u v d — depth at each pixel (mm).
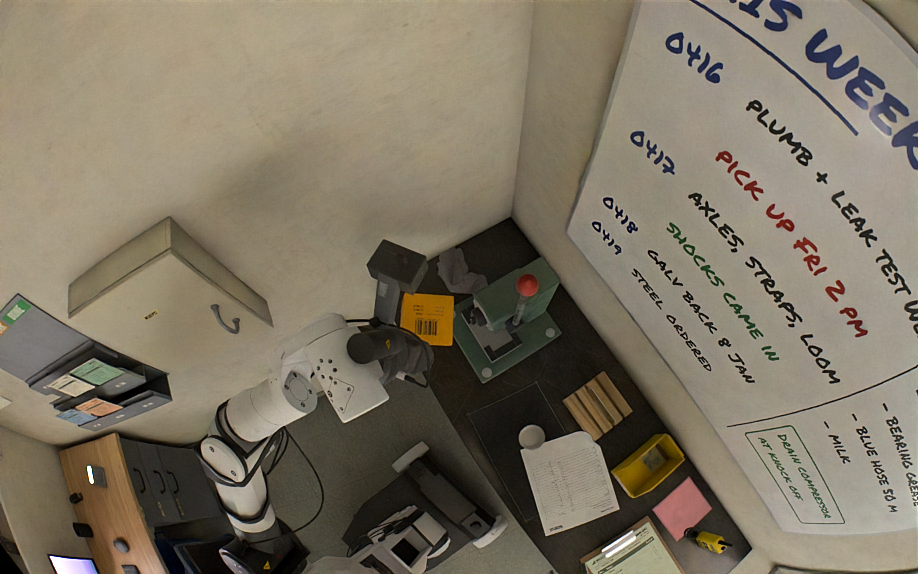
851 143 243
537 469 811
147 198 475
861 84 209
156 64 358
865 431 240
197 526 1085
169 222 519
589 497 753
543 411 908
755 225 412
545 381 961
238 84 466
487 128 873
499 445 856
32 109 231
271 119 544
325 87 563
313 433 1566
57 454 583
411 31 576
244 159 562
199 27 368
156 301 525
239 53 434
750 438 514
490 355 959
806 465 361
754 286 443
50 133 276
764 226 398
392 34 561
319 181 703
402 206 914
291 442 1522
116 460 733
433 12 570
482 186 1048
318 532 1234
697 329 601
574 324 1056
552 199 962
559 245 1040
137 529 562
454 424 895
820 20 225
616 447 834
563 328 1051
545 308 1016
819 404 340
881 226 226
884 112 192
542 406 916
